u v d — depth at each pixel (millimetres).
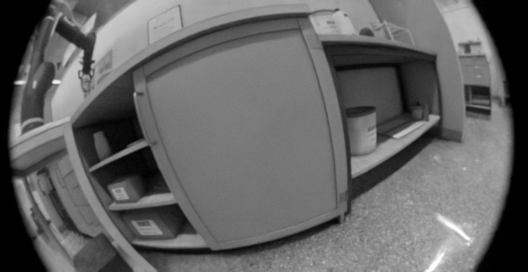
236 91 364
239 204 432
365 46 421
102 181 453
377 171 769
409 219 338
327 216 479
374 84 985
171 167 382
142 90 325
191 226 625
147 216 489
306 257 430
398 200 471
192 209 416
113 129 634
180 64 331
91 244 186
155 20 690
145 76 319
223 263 478
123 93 408
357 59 715
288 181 431
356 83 969
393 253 258
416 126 642
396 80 999
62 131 121
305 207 460
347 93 978
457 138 424
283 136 400
